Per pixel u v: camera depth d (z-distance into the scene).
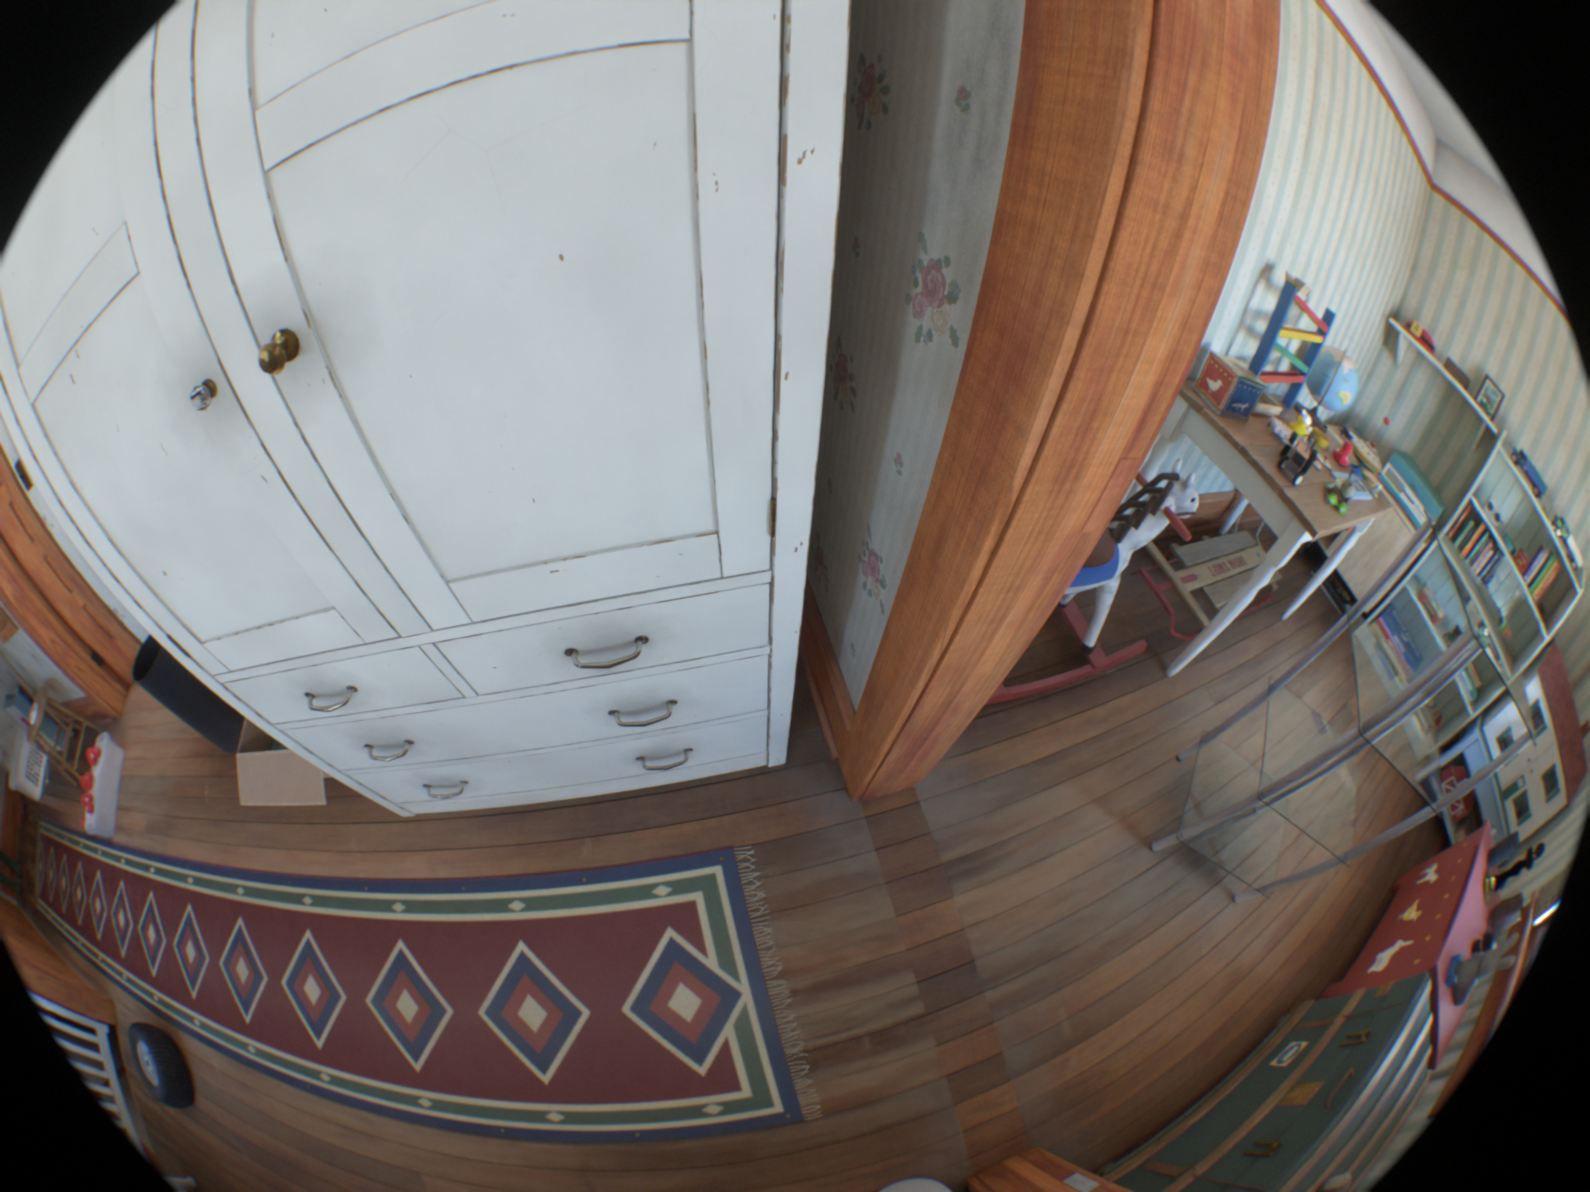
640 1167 0.592
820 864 1.066
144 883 0.637
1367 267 0.719
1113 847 1.043
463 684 0.675
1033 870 1.030
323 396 0.310
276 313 0.237
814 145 0.274
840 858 1.071
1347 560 1.393
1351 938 0.658
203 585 0.388
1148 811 1.092
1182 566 1.653
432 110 0.184
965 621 0.569
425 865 0.988
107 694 0.925
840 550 0.991
